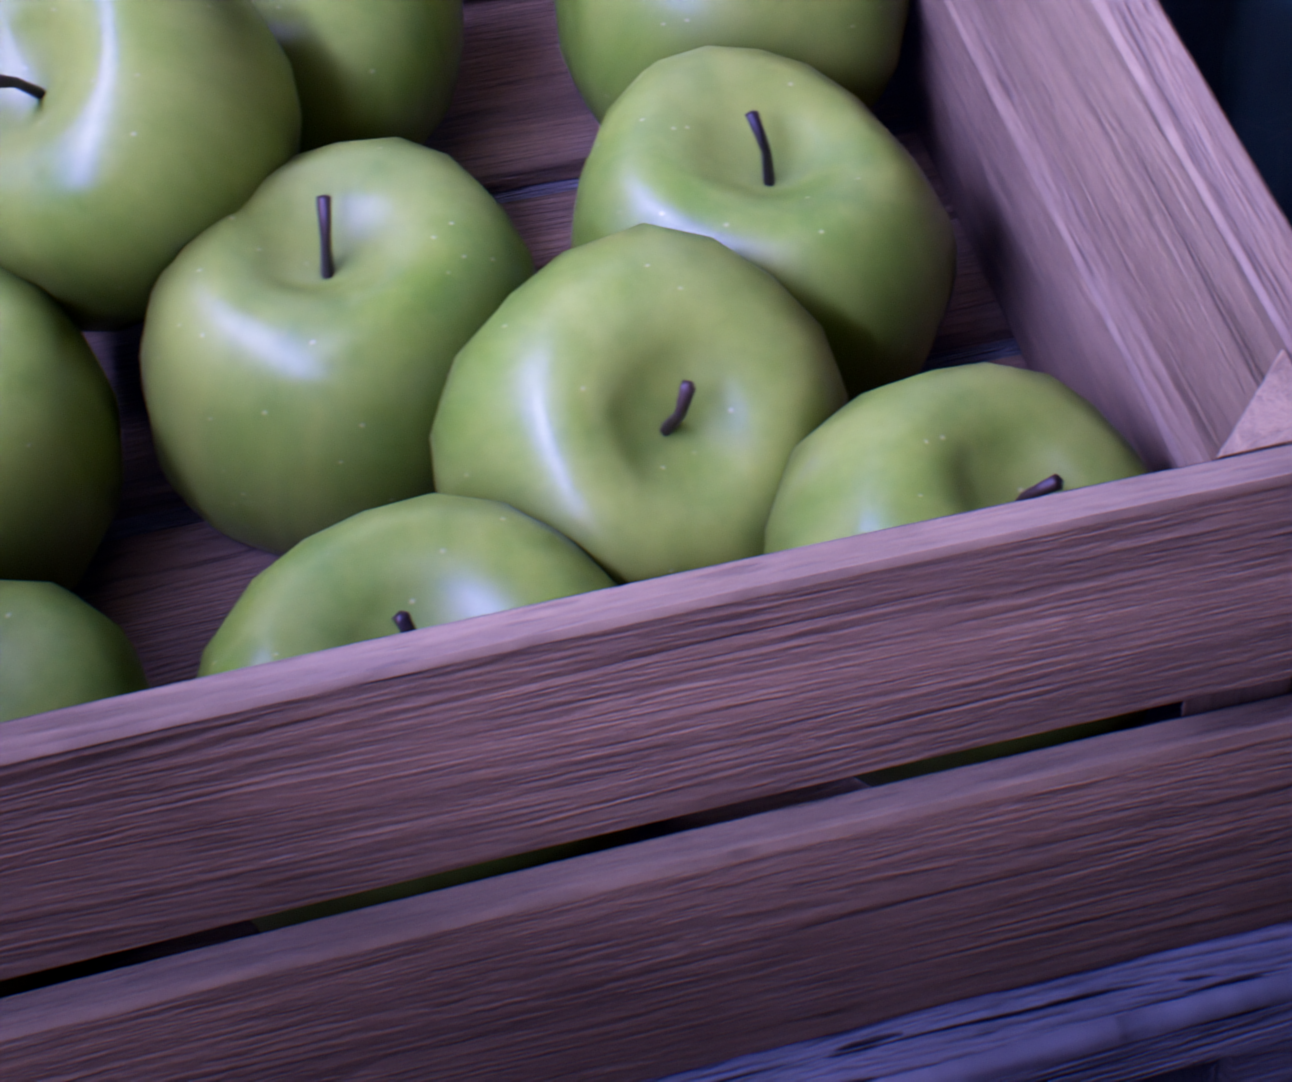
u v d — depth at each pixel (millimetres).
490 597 503
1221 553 465
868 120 595
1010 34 593
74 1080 467
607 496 520
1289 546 469
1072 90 562
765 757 466
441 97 636
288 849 448
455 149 669
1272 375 476
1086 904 513
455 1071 493
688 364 536
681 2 621
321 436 545
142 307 574
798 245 566
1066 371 595
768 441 534
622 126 586
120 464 562
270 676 430
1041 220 594
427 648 433
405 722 438
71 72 561
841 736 468
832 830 483
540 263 643
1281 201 659
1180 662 479
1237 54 631
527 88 685
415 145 585
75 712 425
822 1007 511
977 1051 517
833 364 550
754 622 445
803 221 568
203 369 548
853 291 568
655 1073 511
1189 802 503
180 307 552
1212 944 533
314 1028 476
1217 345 510
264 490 553
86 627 503
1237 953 531
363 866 455
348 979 471
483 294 559
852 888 493
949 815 488
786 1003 507
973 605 457
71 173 549
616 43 629
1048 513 453
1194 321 519
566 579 505
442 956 474
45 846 432
